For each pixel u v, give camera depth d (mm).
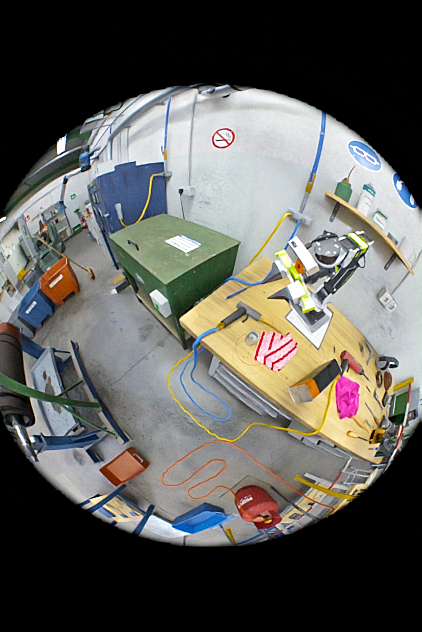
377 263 351
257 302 633
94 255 2200
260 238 831
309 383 340
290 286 305
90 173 1711
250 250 951
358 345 538
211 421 1005
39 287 1012
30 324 1009
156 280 638
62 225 2452
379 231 202
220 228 989
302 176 375
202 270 719
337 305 693
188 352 1341
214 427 976
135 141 568
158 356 1290
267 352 463
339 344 538
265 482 612
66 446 281
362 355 502
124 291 1696
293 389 400
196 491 563
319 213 465
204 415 1032
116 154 822
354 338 563
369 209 207
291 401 402
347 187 209
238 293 653
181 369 1245
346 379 418
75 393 910
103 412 817
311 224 540
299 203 504
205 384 1187
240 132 310
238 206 762
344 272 382
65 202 1943
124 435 786
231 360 482
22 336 423
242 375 463
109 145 523
